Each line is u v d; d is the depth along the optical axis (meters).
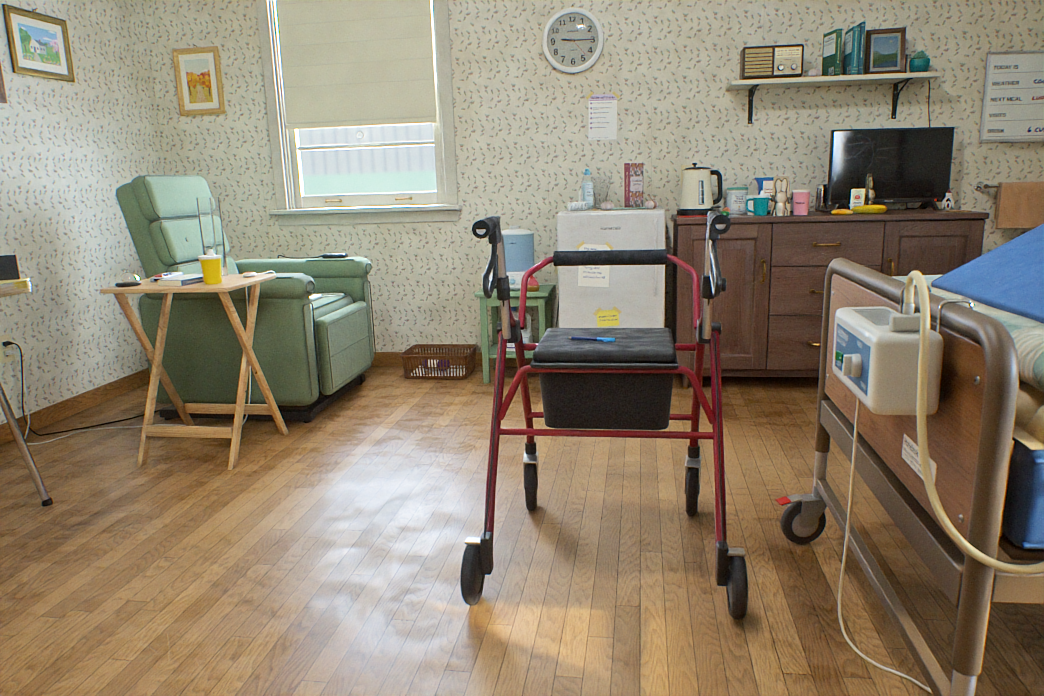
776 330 3.288
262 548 2.049
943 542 1.137
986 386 0.967
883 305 1.414
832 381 1.791
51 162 3.233
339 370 3.241
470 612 1.713
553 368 1.784
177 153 3.992
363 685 1.470
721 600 1.728
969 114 3.382
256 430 3.062
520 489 2.393
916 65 3.223
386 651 1.577
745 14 3.425
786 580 1.803
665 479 2.436
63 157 3.301
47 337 3.219
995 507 0.984
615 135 3.634
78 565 1.979
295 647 1.599
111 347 3.618
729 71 3.493
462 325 3.978
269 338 2.983
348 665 1.534
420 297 3.977
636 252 2.054
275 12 3.756
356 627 1.667
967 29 3.303
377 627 1.664
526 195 3.768
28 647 1.619
